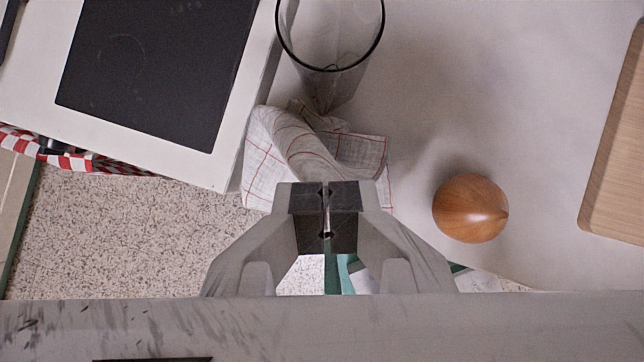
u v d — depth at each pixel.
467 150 0.341
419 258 0.065
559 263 0.341
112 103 0.364
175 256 1.256
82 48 0.363
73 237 1.269
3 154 1.047
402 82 0.342
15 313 0.052
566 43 0.335
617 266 0.338
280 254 0.081
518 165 0.339
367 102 0.343
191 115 0.361
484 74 0.338
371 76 0.343
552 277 0.341
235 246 0.072
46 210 1.270
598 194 0.320
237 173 0.400
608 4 0.332
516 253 0.342
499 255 0.343
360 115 0.344
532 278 0.342
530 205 0.340
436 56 0.340
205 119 0.360
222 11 0.357
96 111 0.365
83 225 1.266
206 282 0.063
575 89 0.335
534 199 0.340
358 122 0.344
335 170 0.137
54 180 1.265
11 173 1.092
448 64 0.339
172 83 0.361
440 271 0.062
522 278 0.342
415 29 0.340
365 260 0.087
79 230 1.267
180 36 0.359
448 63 0.339
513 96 0.338
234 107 0.371
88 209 1.263
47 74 0.378
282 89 0.346
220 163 0.373
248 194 0.343
